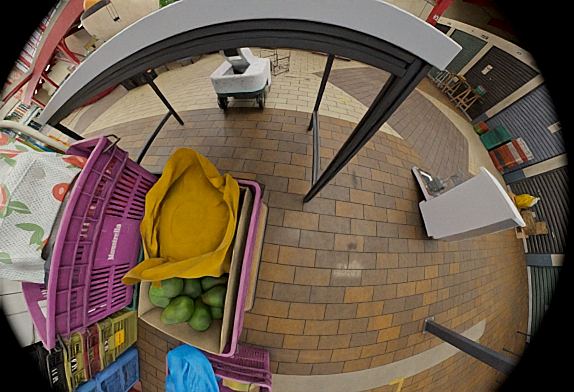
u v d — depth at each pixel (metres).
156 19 0.056
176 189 0.342
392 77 0.117
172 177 0.318
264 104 1.089
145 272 0.161
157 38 0.077
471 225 0.362
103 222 0.195
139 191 0.335
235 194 0.323
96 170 0.167
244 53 0.656
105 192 0.197
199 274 0.240
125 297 0.234
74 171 0.170
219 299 0.316
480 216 0.318
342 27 0.074
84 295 0.118
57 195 0.134
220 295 0.324
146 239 0.266
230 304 0.287
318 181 0.532
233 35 0.098
